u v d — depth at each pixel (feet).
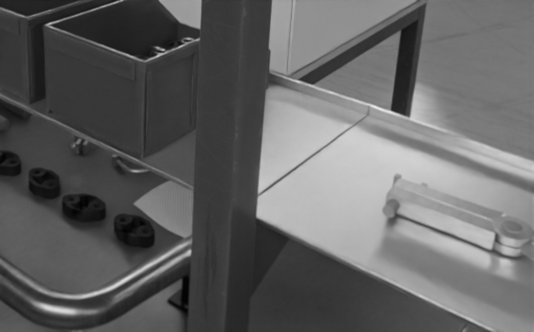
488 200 1.680
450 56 13.751
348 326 3.581
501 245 1.493
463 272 1.444
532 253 1.463
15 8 2.351
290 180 1.727
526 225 1.522
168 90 1.806
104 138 1.876
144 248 4.073
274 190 1.686
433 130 1.939
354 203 1.649
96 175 4.735
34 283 3.220
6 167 4.671
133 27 2.173
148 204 4.456
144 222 4.180
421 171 1.785
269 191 1.681
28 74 2.002
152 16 2.229
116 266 3.925
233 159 1.453
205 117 1.472
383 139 1.925
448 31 14.978
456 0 16.870
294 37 5.316
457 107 11.786
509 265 1.469
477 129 11.122
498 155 1.845
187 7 5.796
